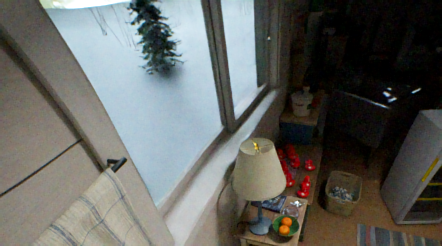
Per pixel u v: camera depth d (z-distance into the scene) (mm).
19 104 293
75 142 374
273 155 869
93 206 370
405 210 1739
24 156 309
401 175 1750
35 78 303
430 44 3776
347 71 3961
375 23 4364
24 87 295
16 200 312
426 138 1418
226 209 1229
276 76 1525
